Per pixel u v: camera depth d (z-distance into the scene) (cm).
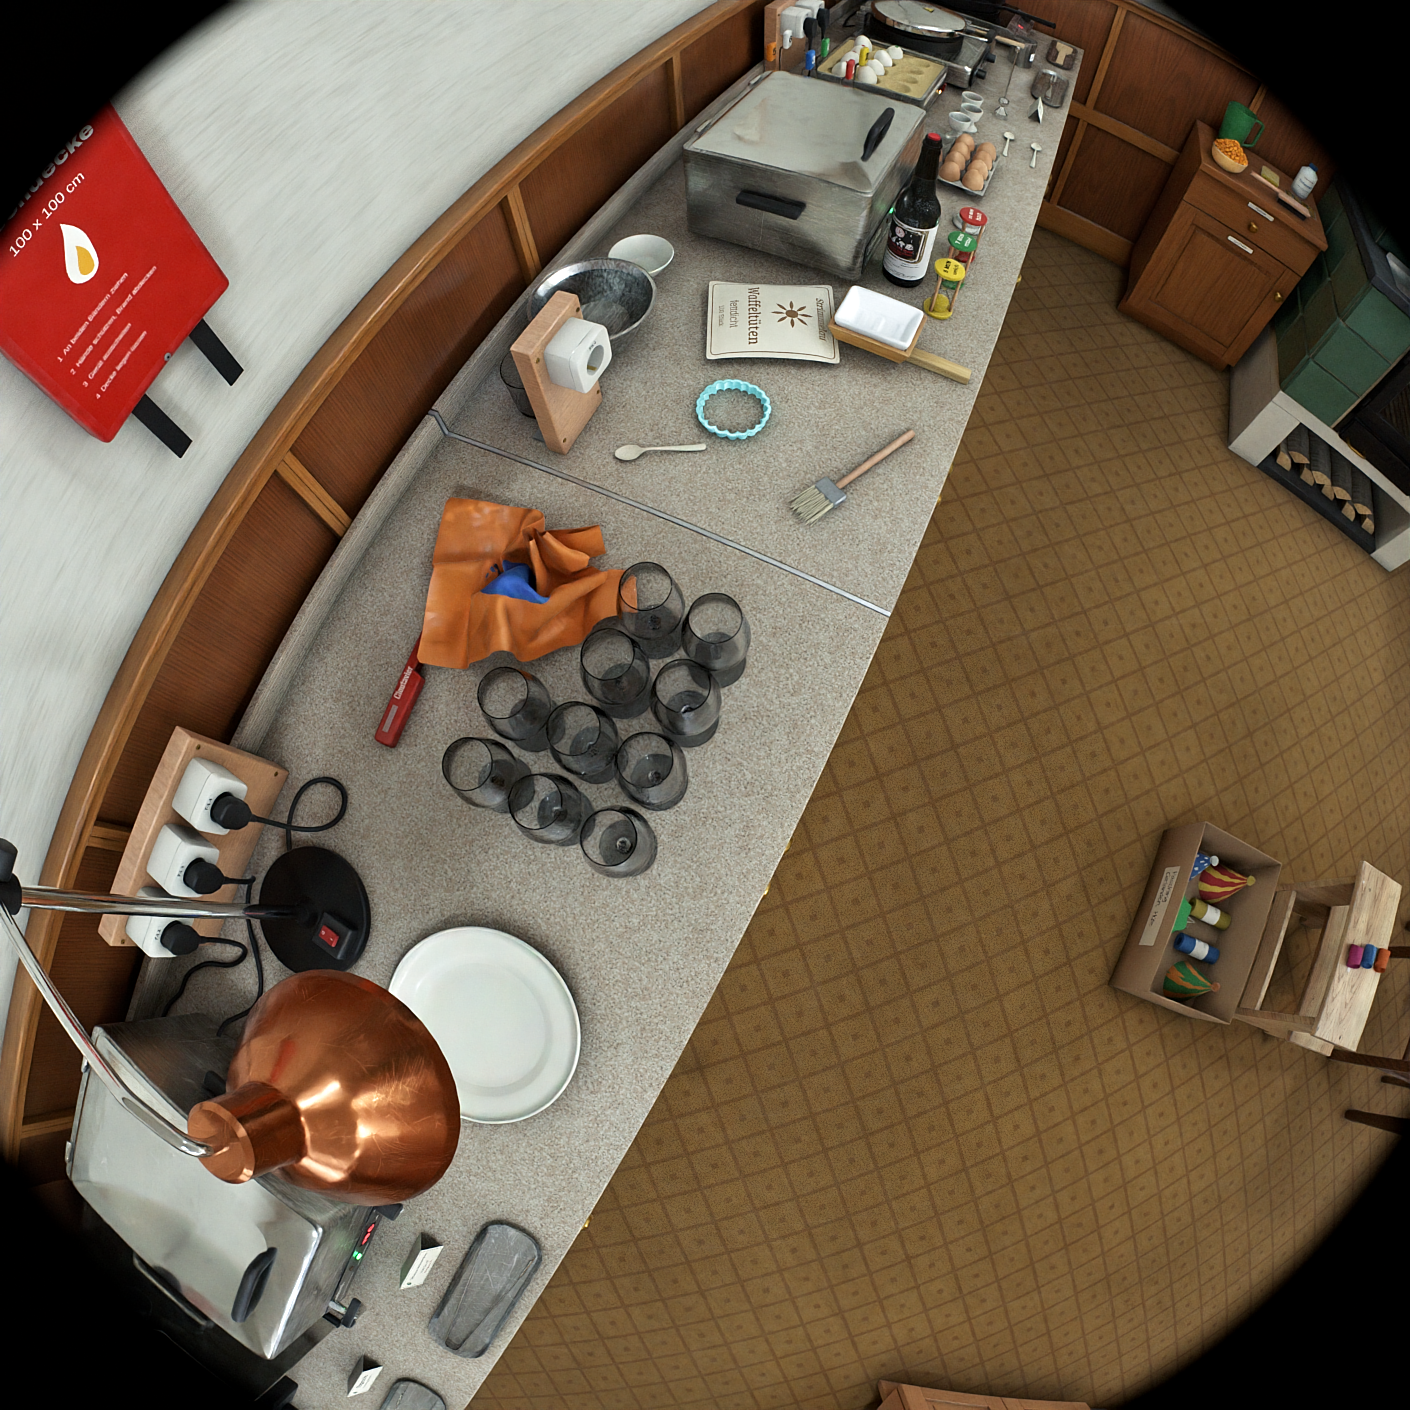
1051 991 153.9
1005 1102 147.4
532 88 75.6
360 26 45.8
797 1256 139.4
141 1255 47.6
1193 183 137.4
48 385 37.7
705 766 86.0
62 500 47.6
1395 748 162.0
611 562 93.0
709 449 96.8
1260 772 164.0
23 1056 52.1
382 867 84.1
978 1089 148.8
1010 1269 133.7
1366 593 176.2
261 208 52.4
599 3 72.8
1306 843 157.6
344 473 87.4
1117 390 196.8
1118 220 195.9
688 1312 135.7
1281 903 137.1
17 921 54.1
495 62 66.3
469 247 85.8
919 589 181.0
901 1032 153.9
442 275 84.3
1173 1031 148.1
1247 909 145.1
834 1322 132.9
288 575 85.7
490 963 79.9
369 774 87.2
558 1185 73.4
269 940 80.3
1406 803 156.9
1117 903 158.3
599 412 99.2
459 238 80.8
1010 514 185.8
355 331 72.3
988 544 183.6
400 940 81.8
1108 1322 124.1
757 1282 137.7
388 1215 65.5
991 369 198.9
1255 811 161.4
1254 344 180.2
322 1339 60.4
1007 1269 133.8
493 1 57.7
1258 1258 122.3
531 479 96.8
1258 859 143.8
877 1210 141.9
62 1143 62.1
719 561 92.5
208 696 79.1
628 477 96.2
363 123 56.4
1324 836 157.5
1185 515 184.7
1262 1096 139.2
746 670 88.7
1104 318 205.2
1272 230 132.2
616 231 109.9
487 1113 74.0
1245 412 180.8
